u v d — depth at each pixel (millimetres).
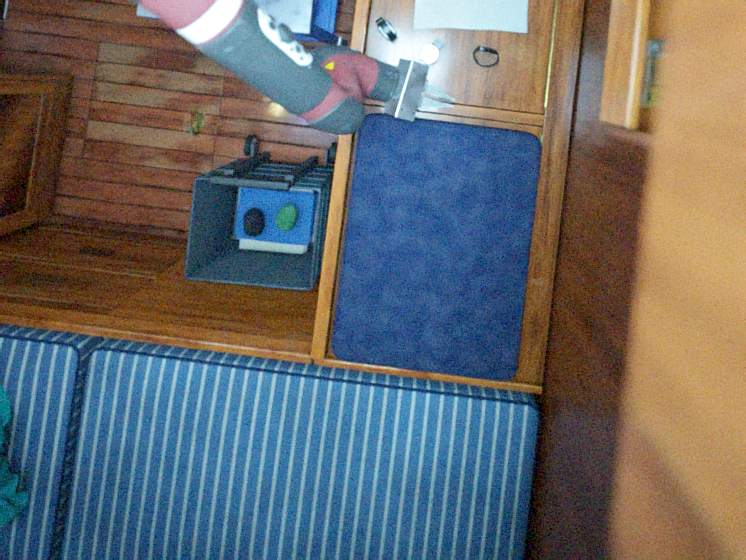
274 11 1133
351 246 1026
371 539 1003
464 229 1020
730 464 121
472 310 1014
